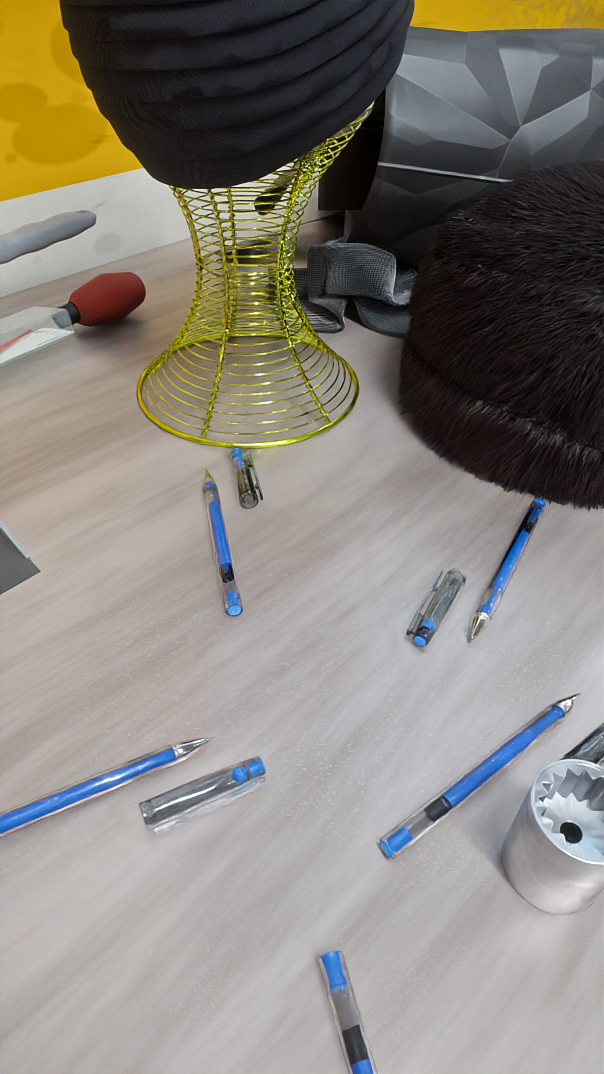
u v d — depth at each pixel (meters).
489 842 0.285
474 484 0.463
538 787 0.254
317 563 0.405
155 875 0.272
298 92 0.342
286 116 0.352
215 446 0.489
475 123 0.538
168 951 0.252
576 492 0.445
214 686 0.340
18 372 0.560
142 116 0.360
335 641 0.362
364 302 0.635
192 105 0.344
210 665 0.349
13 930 0.256
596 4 1.197
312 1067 0.227
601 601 0.387
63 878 0.270
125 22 0.322
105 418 0.512
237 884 0.271
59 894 0.266
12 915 0.260
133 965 0.248
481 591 0.391
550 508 0.447
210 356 0.586
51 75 0.612
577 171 0.435
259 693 0.337
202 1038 0.232
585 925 0.262
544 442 0.431
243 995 0.242
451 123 0.535
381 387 0.554
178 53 0.324
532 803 0.248
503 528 0.431
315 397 0.505
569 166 0.449
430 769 0.309
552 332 0.389
